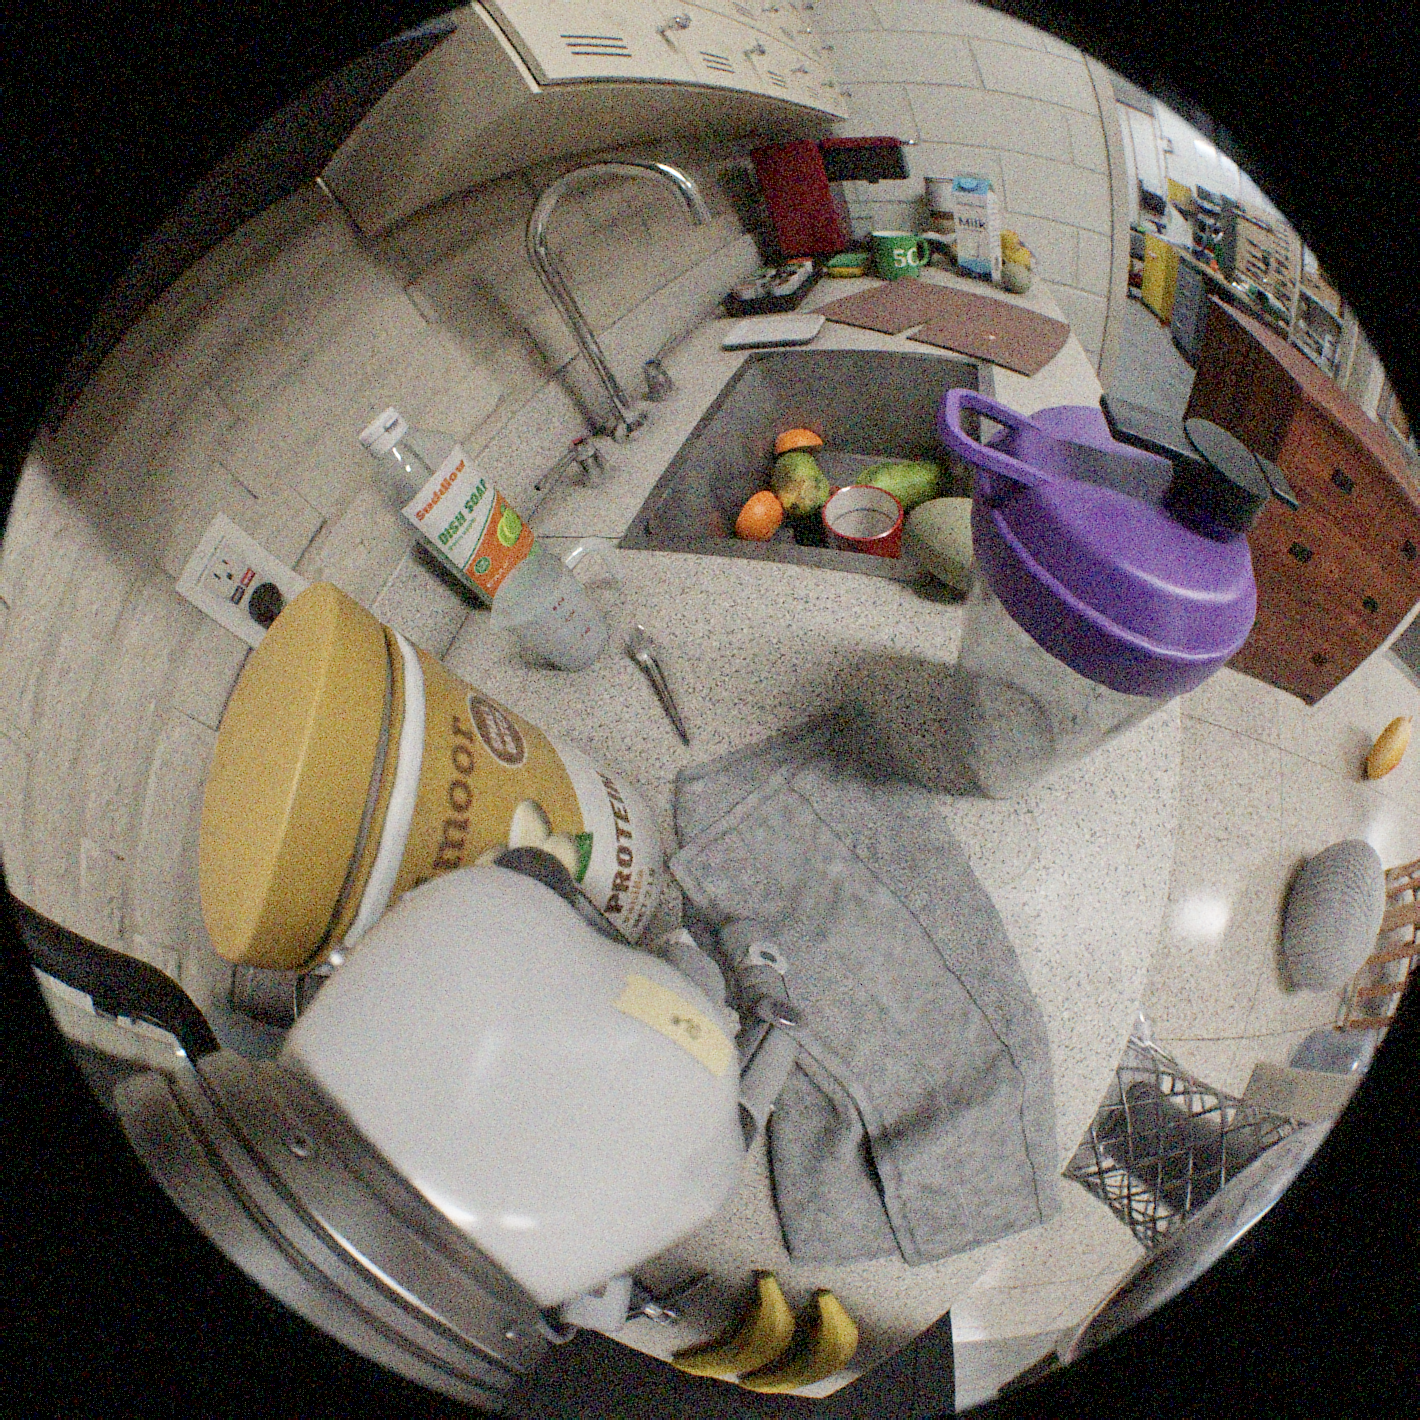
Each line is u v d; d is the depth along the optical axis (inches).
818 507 20.45
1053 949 7.00
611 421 20.38
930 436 19.77
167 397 3.30
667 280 21.30
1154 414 2.35
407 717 4.41
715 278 23.90
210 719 8.03
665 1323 3.66
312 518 10.17
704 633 12.76
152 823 5.72
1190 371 52.95
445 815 4.56
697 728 11.60
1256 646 27.22
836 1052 6.55
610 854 8.01
